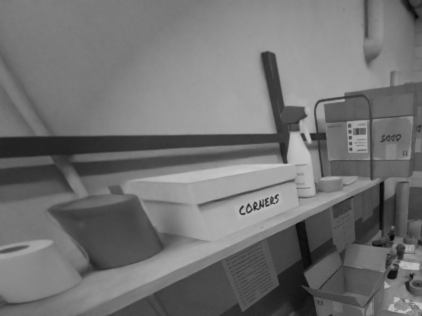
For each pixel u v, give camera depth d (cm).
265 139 78.7
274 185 56.3
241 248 44.7
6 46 36.6
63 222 32.1
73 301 28.7
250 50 72.1
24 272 27.6
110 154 49.2
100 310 28.2
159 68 53.6
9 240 40.2
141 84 51.4
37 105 40.1
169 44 54.4
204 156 66.0
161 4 51.8
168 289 64.3
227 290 81.3
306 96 97.6
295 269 113.5
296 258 112.5
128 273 34.6
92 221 32.7
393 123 92.5
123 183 51.9
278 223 52.5
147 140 51.1
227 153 71.9
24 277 27.7
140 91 51.5
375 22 122.4
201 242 44.3
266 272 96.1
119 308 29.8
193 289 70.5
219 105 67.0
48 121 41.4
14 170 39.3
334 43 107.2
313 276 106.3
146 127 53.5
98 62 45.3
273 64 75.9
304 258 114.3
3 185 38.7
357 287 134.3
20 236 41.1
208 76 63.0
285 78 86.1
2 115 37.4
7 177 38.9
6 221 39.6
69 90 42.8
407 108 87.9
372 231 199.0
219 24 63.0
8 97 37.6
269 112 82.7
